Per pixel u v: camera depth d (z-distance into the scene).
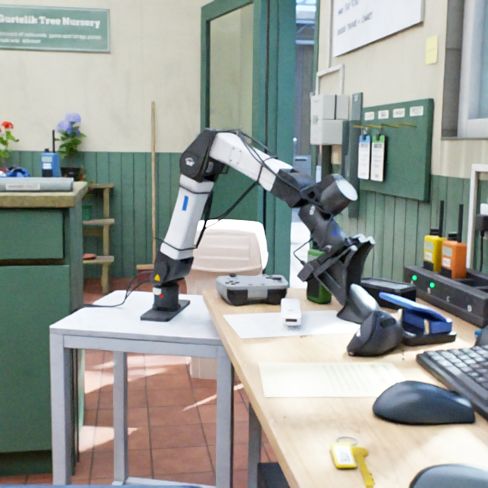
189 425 2.701
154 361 3.479
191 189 1.585
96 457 2.417
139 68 5.405
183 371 3.335
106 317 1.641
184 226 1.615
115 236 5.543
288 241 4.522
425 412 0.863
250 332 1.276
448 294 1.444
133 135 5.464
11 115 5.293
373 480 0.723
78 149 5.408
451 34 1.957
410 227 2.209
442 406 0.869
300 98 11.554
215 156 1.535
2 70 5.241
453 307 1.425
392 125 2.241
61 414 1.575
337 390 0.981
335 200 1.383
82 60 5.327
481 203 1.763
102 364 3.421
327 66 3.059
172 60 5.439
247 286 1.484
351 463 0.747
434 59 2.017
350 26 2.738
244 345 1.198
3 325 2.159
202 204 1.618
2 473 2.270
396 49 2.313
